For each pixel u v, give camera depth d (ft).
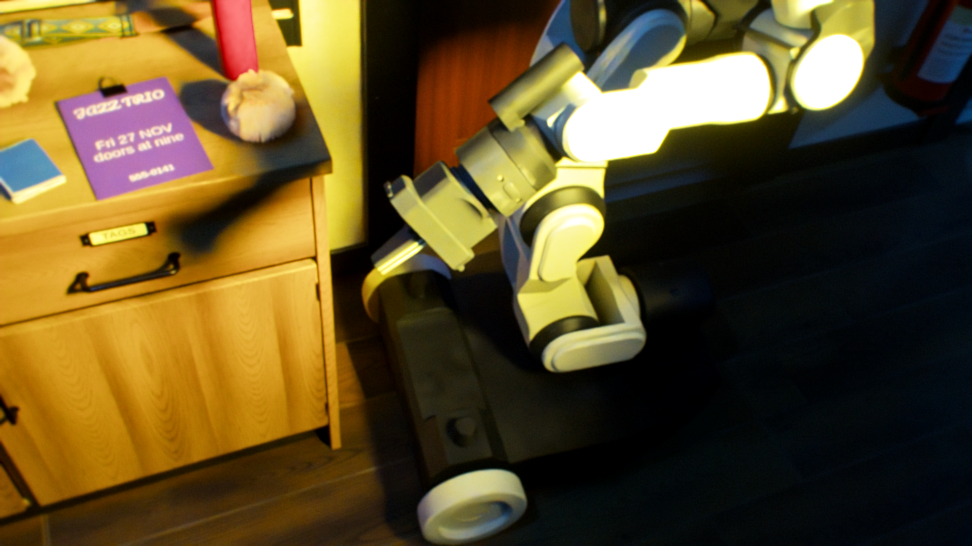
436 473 5.216
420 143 6.596
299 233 4.315
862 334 7.075
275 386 5.168
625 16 3.751
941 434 6.518
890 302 7.333
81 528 5.425
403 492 5.792
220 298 4.441
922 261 7.688
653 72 2.990
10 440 4.625
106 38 4.360
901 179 8.385
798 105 3.102
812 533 5.892
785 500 6.033
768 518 5.932
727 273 7.364
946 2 6.785
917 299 7.386
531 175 2.904
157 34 4.439
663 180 8.026
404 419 5.859
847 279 7.457
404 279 6.063
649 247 7.470
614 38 3.813
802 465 6.227
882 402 6.655
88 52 4.293
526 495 5.866
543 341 5.428
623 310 5.544
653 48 3.813
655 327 5.652
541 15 6.192
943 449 6.434
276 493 5.700
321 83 5.553
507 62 6.391
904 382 6.800
